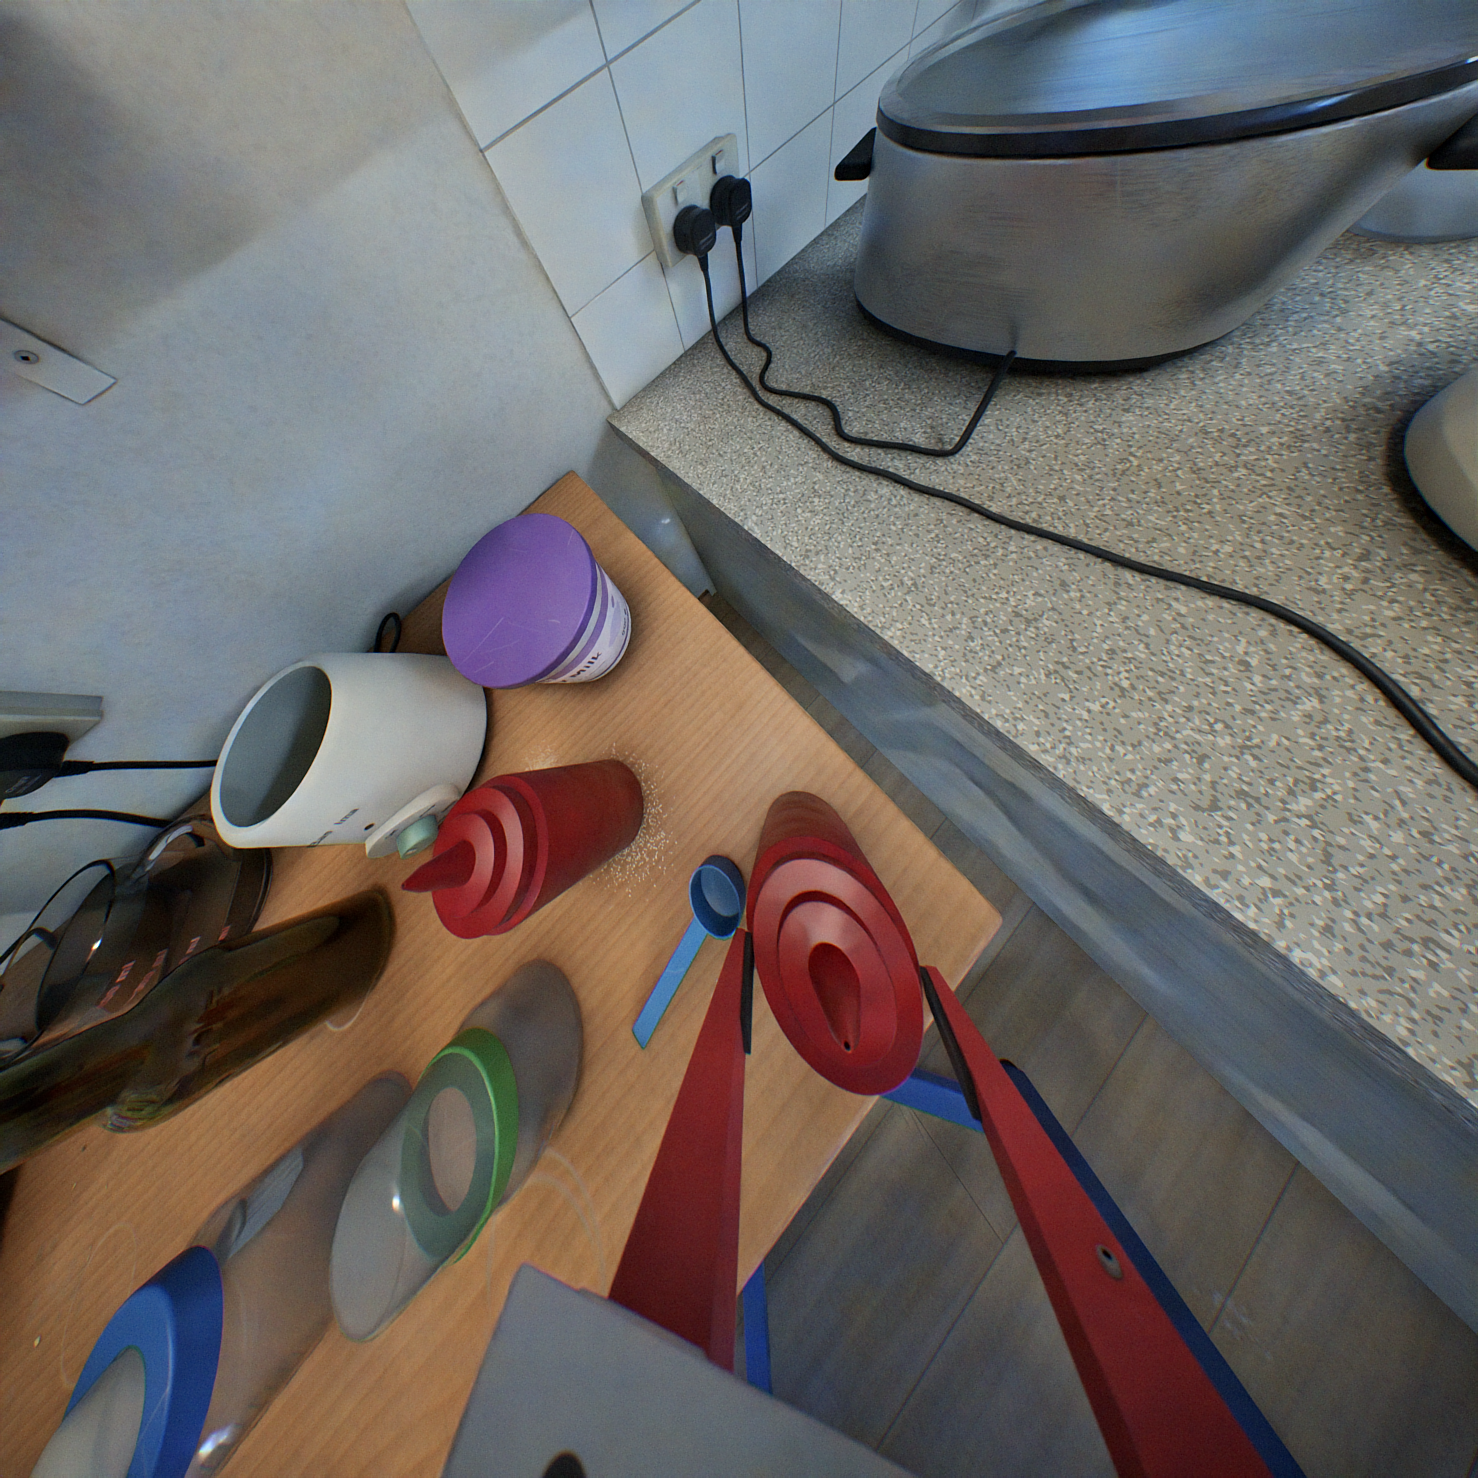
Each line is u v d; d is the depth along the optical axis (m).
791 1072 0.210
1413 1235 0.395
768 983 0.124
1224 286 0.257
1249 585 0.242
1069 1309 0.065
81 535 0.274
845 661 0.566
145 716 0.367
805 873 0.134
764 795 0.273
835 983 0.104
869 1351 0.570
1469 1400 0.450
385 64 0.244
